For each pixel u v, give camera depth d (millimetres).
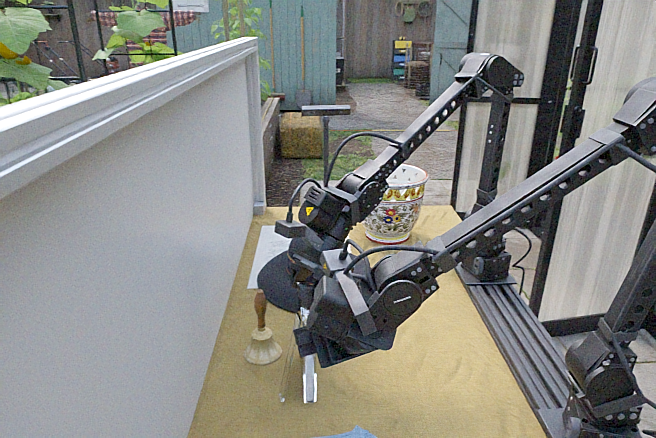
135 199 598
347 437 817
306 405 895
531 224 3342
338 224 928
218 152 1123
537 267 2043
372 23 11140
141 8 5391
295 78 7226
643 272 619
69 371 431
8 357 344
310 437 826
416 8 11039
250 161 1687
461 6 7299
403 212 1455
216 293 1085
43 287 391
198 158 928
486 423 856
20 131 298
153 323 660
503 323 1088
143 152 627
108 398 512
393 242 1529
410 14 10981
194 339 883
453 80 7741
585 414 738
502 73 1017
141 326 614
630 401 680
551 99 2999
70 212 437
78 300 450
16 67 1589
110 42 2889
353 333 646
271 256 1453
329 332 648
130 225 581
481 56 1011
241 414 873
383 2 10966
